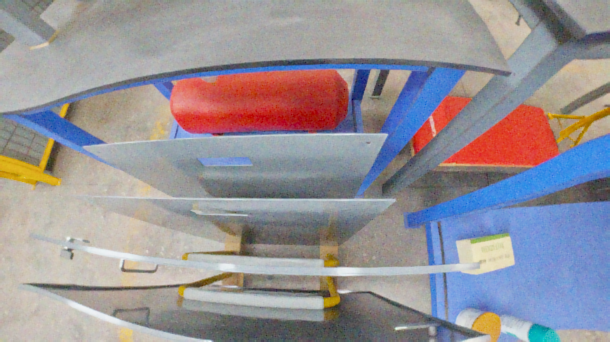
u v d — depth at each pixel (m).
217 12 0.230
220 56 0.202
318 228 0.397
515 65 0.224
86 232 0.920
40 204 0.998
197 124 0.669
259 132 0.817
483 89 0.299
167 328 0.220
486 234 0.640
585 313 0.503
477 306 0.571
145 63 0.211
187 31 0.223
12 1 0.238
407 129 0.365
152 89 1.182
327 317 0.342
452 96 0.917
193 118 0.649
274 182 0.398
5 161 0.730
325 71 0.611
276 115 0.635
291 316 0.345
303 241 0.634
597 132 0.906
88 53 0.240
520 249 0.610
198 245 0.872
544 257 0.587
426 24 0.203
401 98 0.331
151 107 1.135
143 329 0.192
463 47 0.190
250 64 0.199
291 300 0.419
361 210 0.261
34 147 0.911
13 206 1.013
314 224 0.358
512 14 1.289
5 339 0.751
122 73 0.211
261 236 0.544
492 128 0.833
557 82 1.044
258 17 0.219
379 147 0.271
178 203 0.254
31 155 0.895
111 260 0.868
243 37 0.209
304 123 0.660
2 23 0.245
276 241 0.657
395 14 0.209
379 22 0.205
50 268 0.863
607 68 1.064
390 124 0.390
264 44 0.203
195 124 0.669
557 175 0.234
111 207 0.302
